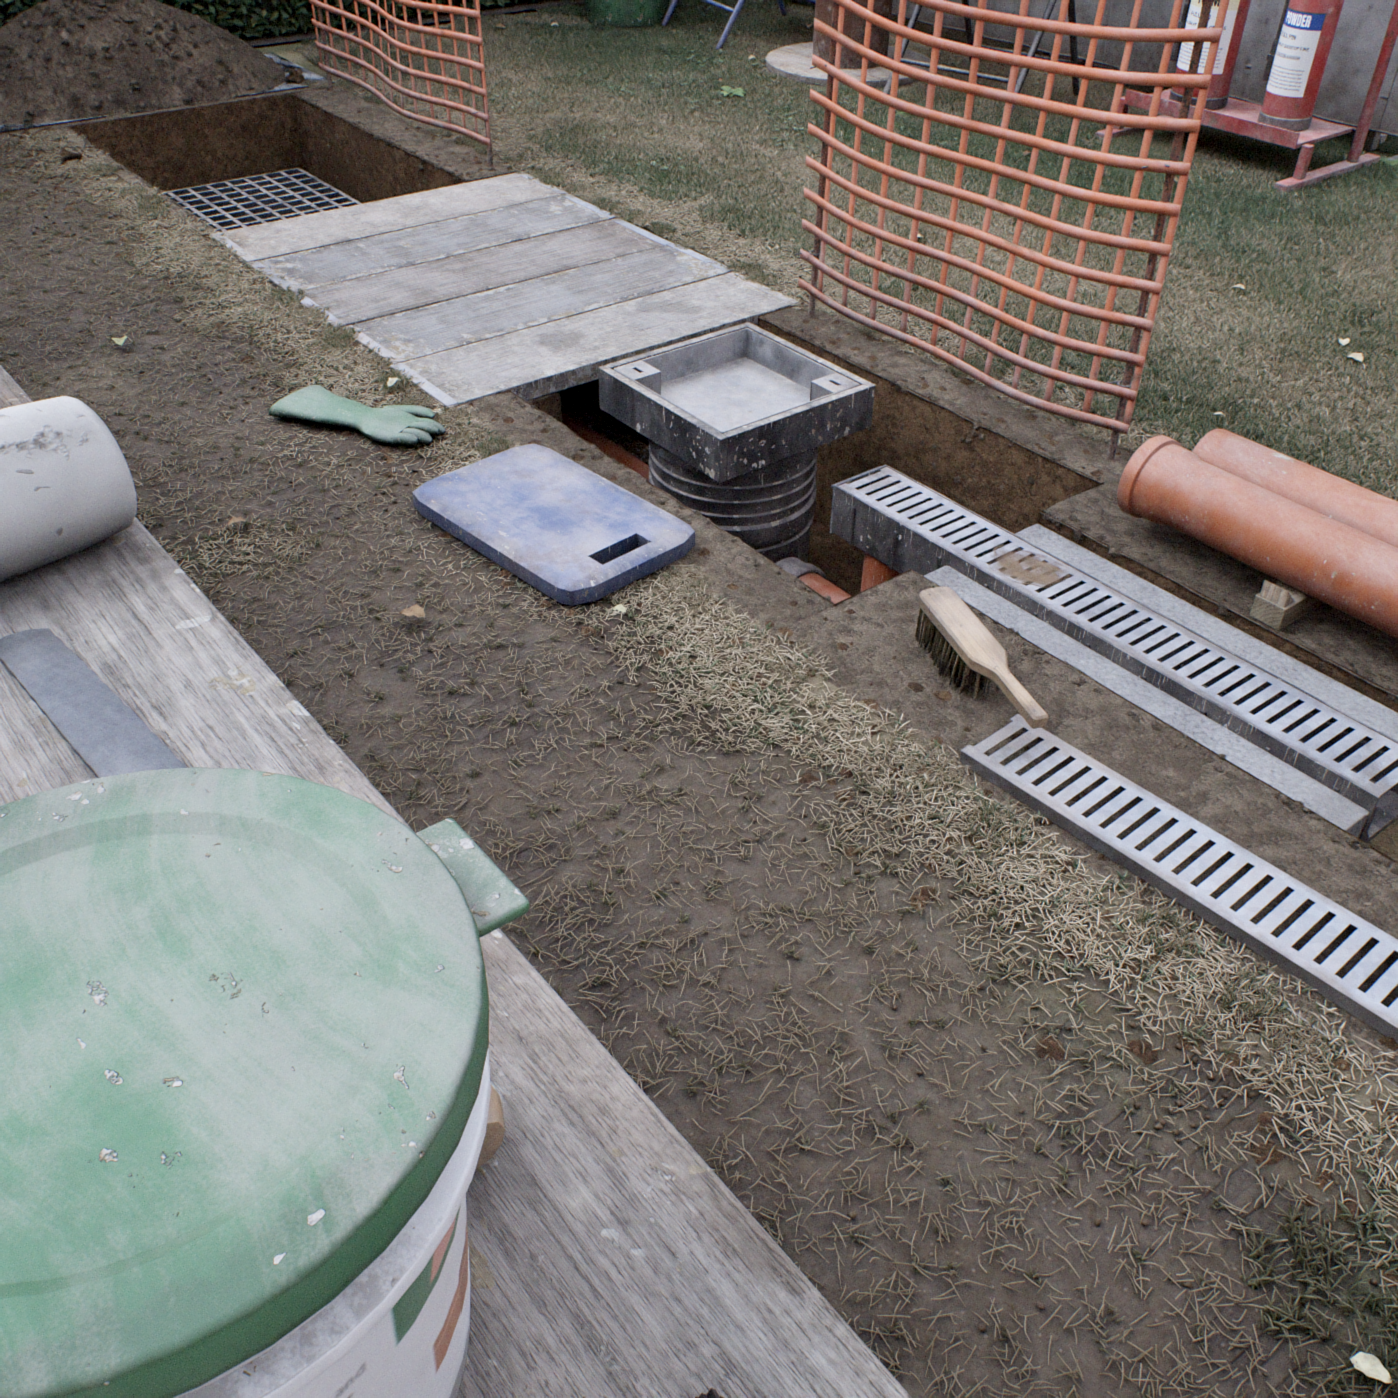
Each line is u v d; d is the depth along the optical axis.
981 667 1.749
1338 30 3.801
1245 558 1.983
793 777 1.682
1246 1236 1.200
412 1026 0.244
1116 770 1.703
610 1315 0.334
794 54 4.665
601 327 2.798
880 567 2.283
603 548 2.037
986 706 1.804
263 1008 0.251
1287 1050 1.353
